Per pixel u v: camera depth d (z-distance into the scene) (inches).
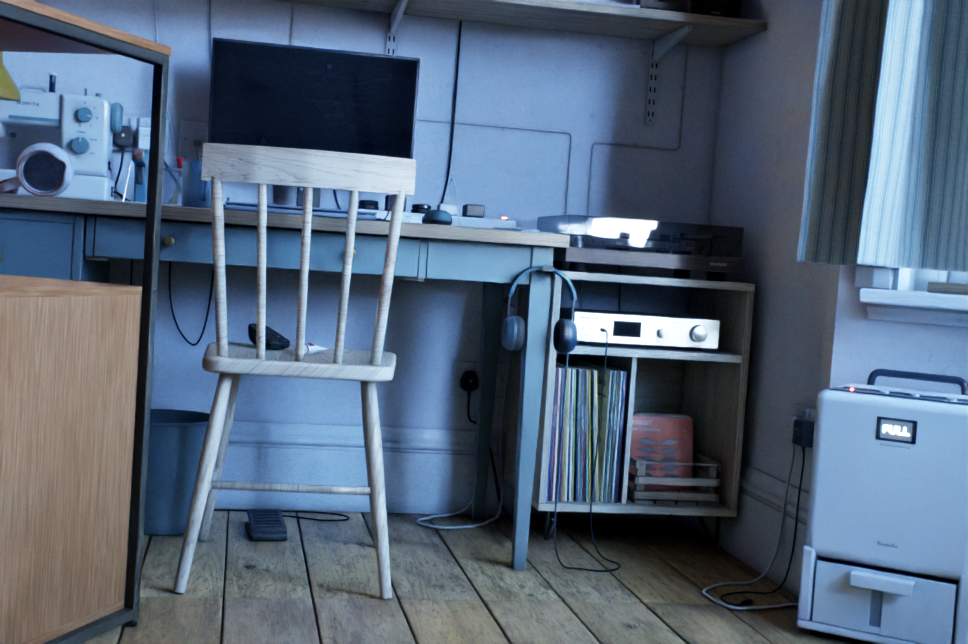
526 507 108.18
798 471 109.20
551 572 108.39
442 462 128.88
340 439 126.86
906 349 101.36
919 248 102.04
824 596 94.09
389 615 92.50
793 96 114.62
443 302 128.77
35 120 112.93
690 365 130.60
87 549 81.31
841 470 93.30
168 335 123.77
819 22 110.29
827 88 100.71
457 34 127.19
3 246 98.14
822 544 94.06
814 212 101.44
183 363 124.22
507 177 129.16
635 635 91.81
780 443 113.07
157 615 88.87
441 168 127.80
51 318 75.75
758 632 95.06
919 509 90.69
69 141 113.24
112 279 122.41
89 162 113.69
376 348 98.20
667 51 131.50
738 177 126.24
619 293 131.40
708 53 132.36
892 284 101.43
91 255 99.88
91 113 113.04
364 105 119.99
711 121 132.94
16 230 98.24
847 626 93.31
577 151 130.39
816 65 100.54
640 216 132.16
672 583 107.57
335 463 126.78
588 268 131.46
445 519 126.86
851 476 92.96
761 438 117.17
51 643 77.68
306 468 126.26
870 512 92.34
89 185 112.77
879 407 91.91
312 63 118.56
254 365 95.86
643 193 132.05
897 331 101.68
